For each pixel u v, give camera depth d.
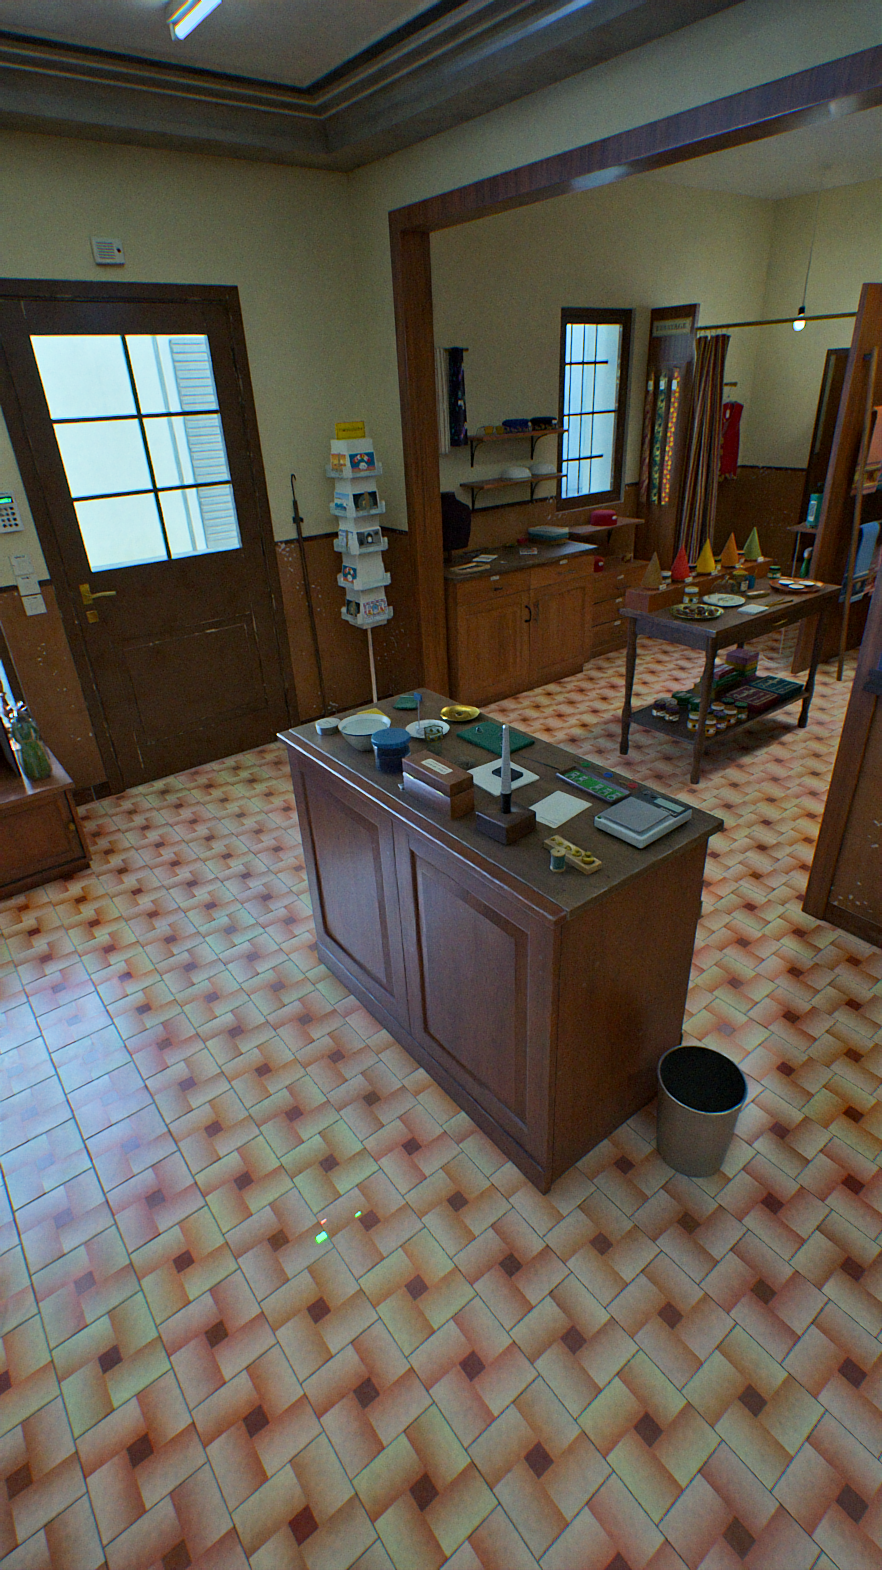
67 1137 2.106
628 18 2.127
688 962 1.938
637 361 5.090
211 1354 1.616
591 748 4.157
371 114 2.989
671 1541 1.328
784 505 6.015
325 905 2.507
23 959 2.786
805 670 5.079
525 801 1.864
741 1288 1.688
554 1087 1.731
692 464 5.077
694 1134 1.832
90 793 3.825
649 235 4.777
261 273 3.469
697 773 3.714
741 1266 1.729
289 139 3.139
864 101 1.986
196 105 2.896
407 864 1.920
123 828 3.600
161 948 2.808
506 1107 1.933
